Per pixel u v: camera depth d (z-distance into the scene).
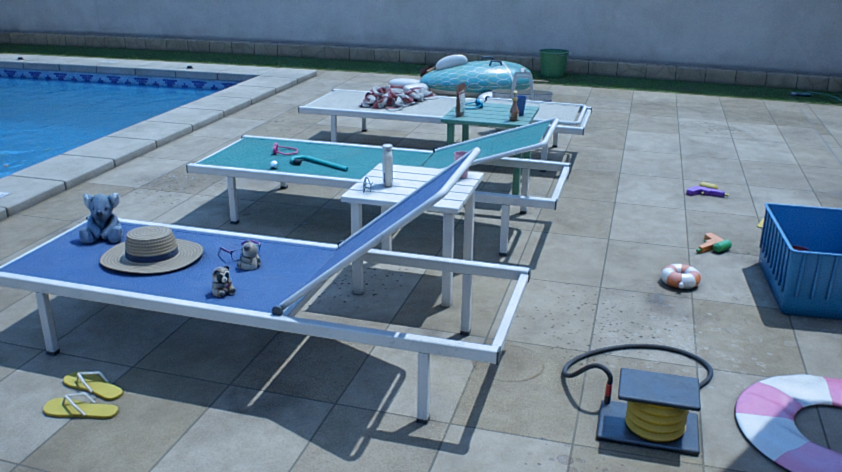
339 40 9.210
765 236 3.700
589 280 3.640
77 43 10.013
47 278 2.874
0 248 3.911
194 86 8.244
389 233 2.430
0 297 3.405
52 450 2.428
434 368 2.917
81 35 9.988
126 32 9.933
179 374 2.854
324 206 4.529
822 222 3.729
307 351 3.020
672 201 4.676
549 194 4.768
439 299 3.445
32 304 3.348
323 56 9.174
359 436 2.528
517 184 4.623
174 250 3.036
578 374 2.733
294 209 4.478
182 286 2.835
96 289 2.789
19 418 2.580
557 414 2.651
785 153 5.694
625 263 3.824
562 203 4.620
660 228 4.263
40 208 4.456
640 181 5.027
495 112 4.737
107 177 4.996
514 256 3.890
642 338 3.138
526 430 2.566
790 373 2.895
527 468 2.387
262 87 7.368
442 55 8.791
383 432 2.549
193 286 2.837
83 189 4.773
